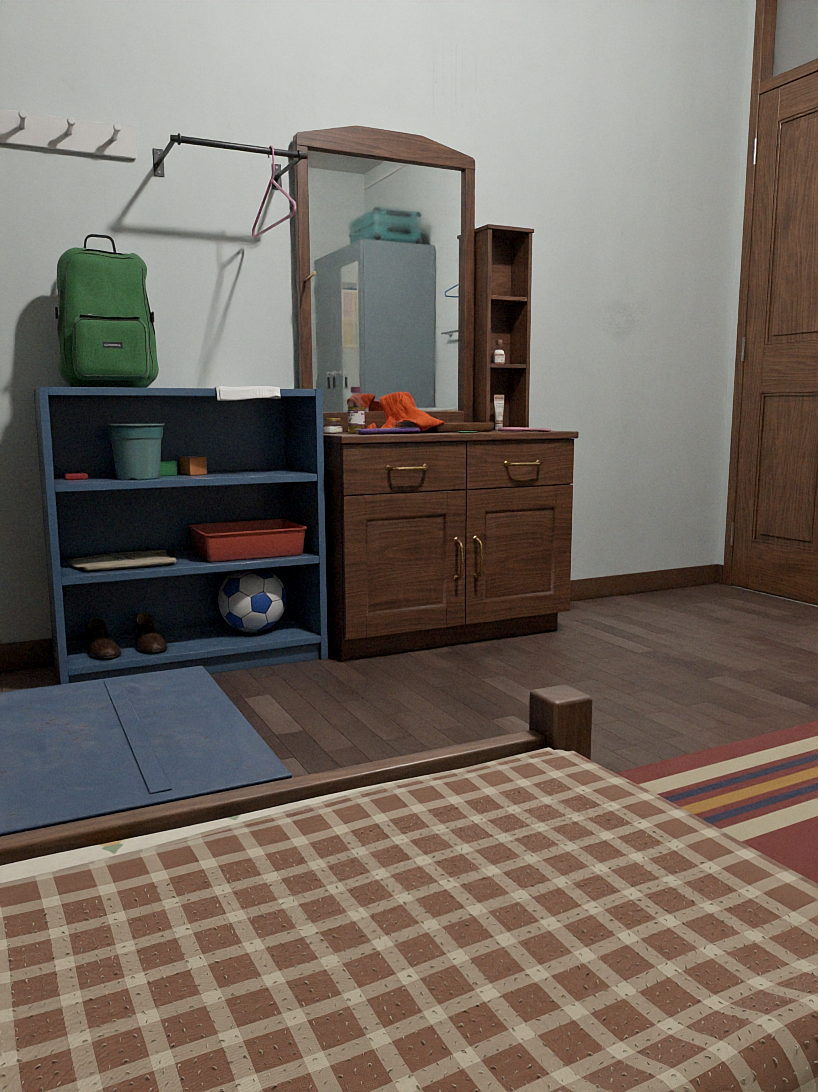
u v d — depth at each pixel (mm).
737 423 3714
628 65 3287
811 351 3358
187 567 2482
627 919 526
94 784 940
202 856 598
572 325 3347
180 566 2496
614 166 3326
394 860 596
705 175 3532
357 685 2464
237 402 2785
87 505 2626
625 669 2606
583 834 632
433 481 2698
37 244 2480
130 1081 401
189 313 2698
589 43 3197
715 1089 383
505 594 2893
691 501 3761
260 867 586
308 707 2285
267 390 2503
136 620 2666
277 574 2933
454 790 700
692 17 3387
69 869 579
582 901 546
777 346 3501
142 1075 404
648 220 3436
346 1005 451
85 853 645
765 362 3561
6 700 1213
